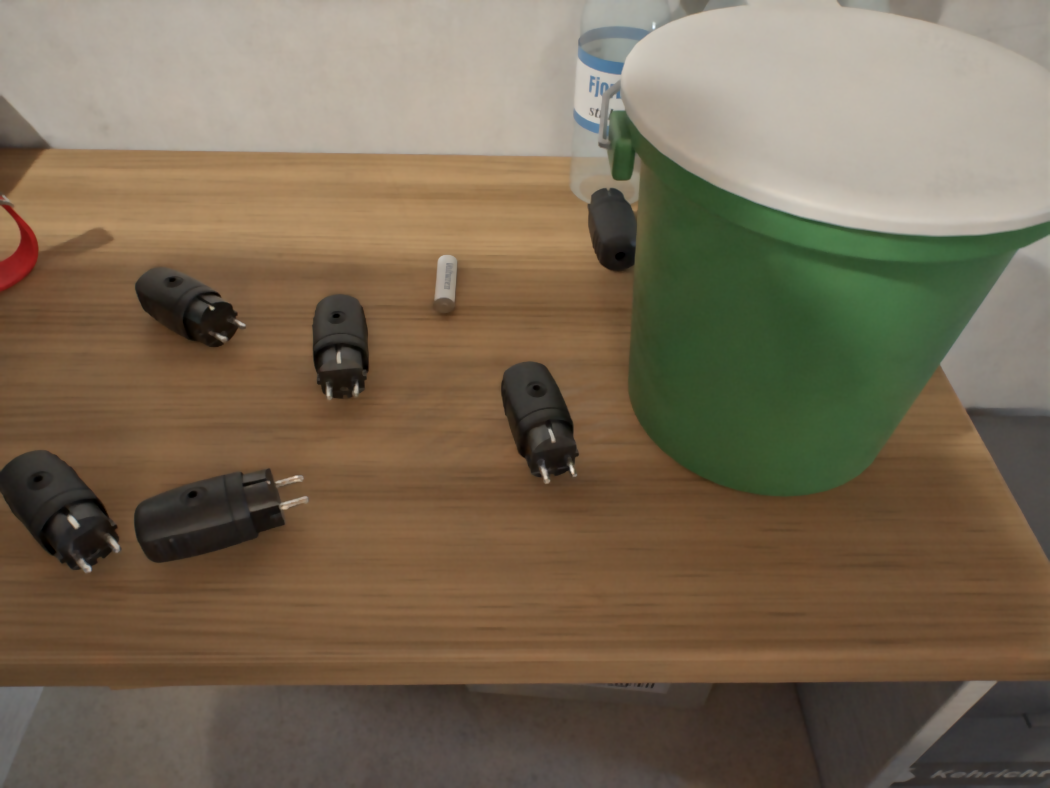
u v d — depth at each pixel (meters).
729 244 0.329
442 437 0.461
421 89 0.653
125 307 0.534
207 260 0.573
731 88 0.354
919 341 0.347
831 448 0.402
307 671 0.372
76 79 0.642
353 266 0.573
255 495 0.390
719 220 0.325
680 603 0.390
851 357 0.348
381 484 0.436
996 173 0.308
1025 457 0.862
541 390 0.438
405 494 0.432
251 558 0.401
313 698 0.677
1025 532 0.425
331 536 0.412
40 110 0.660
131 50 0.626
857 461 0.424
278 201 0.629
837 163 0.310
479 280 0.565
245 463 0.444
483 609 0.385
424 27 0.618
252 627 0.375
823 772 0.638
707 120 0.332
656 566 0.404
